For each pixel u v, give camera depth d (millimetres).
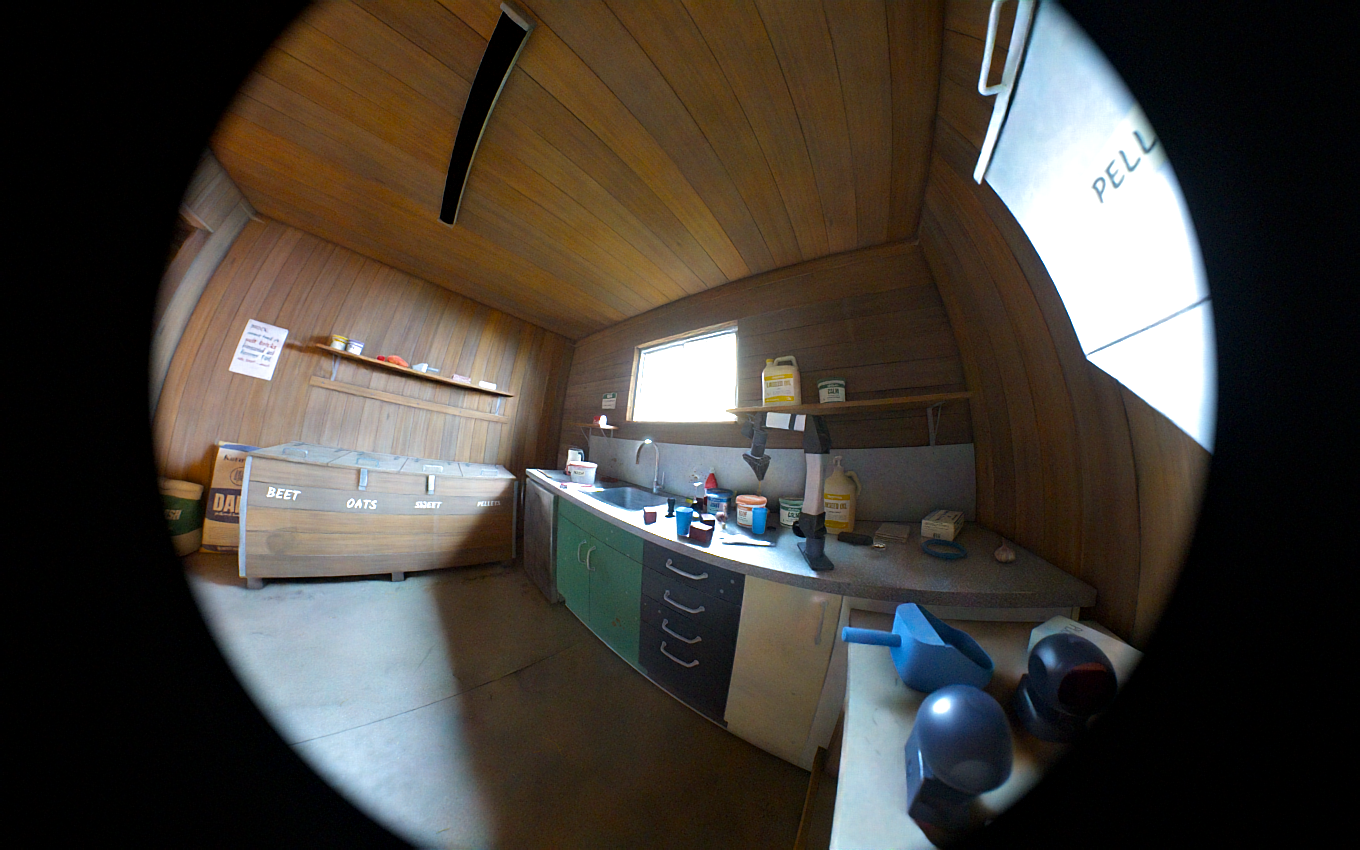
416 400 1408
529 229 1156
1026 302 319
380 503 813
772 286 1444
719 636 582
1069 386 214
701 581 686
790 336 1304
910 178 638
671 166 837
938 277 798
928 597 299
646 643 720
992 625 181
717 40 359
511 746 277
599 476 1897
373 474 814
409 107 357
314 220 558
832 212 946
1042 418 296
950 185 484
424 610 688
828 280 1221
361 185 543
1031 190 110
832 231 1062
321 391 794
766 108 554
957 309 694
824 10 227
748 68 431
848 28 251
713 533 837
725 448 1380
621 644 785
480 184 800
